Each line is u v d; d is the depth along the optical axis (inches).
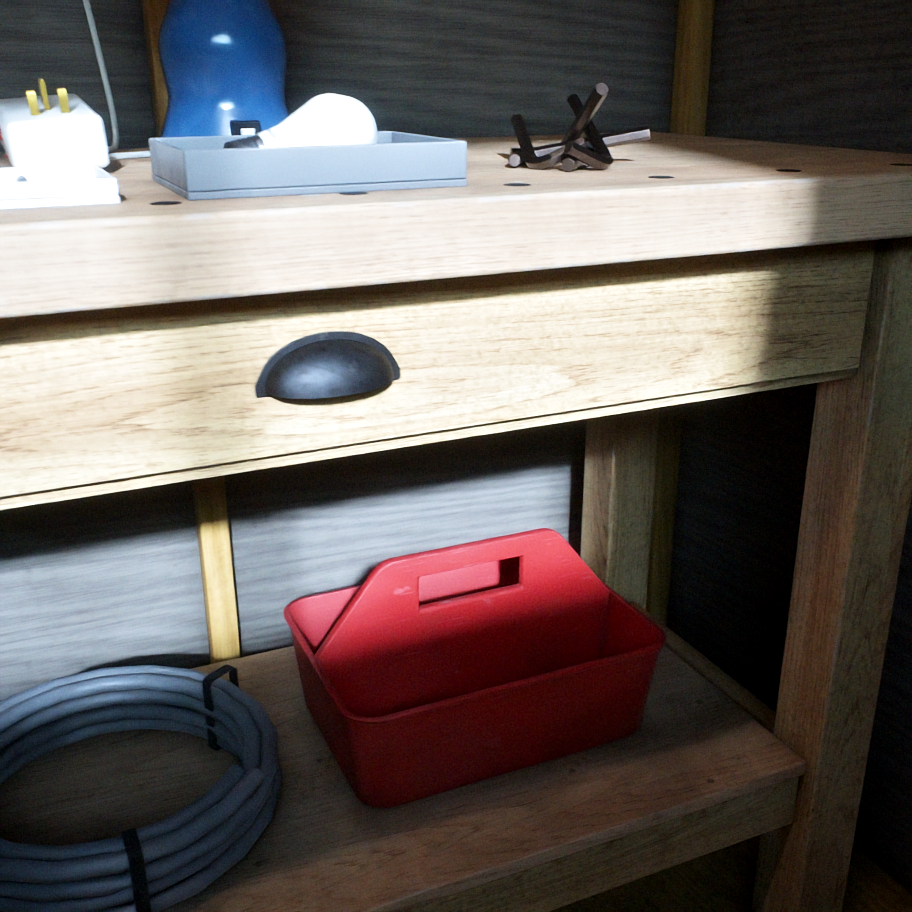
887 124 42.71
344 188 26.42
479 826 38.51
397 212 24.67
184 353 25.86
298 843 37.70
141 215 22.45
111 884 32.69
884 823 49.03
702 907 47.41
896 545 39.03
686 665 48.86
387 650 42.09
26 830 38.40
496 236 25.96
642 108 52.90
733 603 57.25
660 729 44.13
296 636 42.60
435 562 41.66
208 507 48.72
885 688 47.64
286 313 26.62
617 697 42.12
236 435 27.13
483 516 57.05
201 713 42.60
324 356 26.70
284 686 47.32
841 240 30.72
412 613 42.01
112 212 22.94
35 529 47.00
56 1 40.59
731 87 51.05
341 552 54.05
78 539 47.99
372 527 54.34
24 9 40.23
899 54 41.64
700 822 40.96
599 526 54.72
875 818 49.53
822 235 30.33
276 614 53.65
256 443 27.44
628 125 52.88
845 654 39.88
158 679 42.93
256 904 34.95
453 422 29.74
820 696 40.75
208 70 33.43
